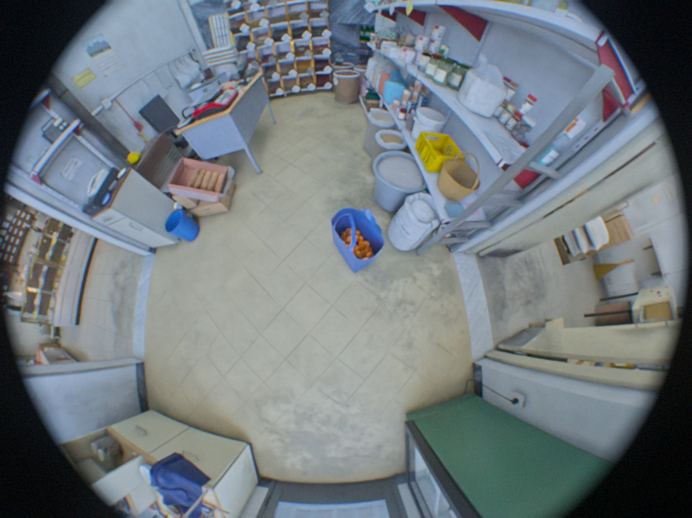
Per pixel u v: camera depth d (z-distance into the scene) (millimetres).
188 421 735
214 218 1395
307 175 1553
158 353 922
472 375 927
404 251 1281
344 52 1801
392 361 1004
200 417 770
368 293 1171
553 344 567
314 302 1147
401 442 771
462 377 930
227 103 855
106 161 591
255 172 1590
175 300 1109
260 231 1339
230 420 799
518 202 561
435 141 979
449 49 618
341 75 1747
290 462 701
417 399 896
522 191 523
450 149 1010
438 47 685
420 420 729
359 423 844
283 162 1631
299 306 1136
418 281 1198
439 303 1138
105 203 533
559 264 1228
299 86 2117
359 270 1229
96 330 861
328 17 1126
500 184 440
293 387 936
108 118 477
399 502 413
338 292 1173
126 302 1052
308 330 1080
